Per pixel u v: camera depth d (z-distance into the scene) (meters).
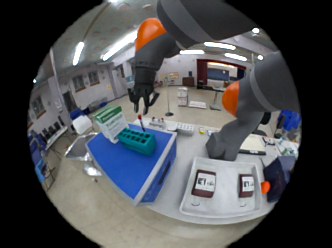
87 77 3.628
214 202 0.192
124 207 0.548
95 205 0.429
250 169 0.240
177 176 0.357
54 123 1.584
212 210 0.161
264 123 0.634
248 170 0.243
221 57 4.819
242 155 0.347
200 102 3.142
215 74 6.343
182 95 2.735
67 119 1.805
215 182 0.260
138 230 0.292
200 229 0.256
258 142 0.346
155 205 0.232
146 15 0.845
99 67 4.268
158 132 0.360
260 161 0.237
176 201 0.243
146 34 0.114
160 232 0.291
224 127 0.354
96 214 0.307
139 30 0.107
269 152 0.231
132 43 2.884
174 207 0.218
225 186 0.238
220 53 4.019
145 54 0.157
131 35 2.019
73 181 0.594
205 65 4.974
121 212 0.474
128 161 0.238
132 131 0.293
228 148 0.318
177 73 8.148
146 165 0.225
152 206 0.228
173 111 2.700
